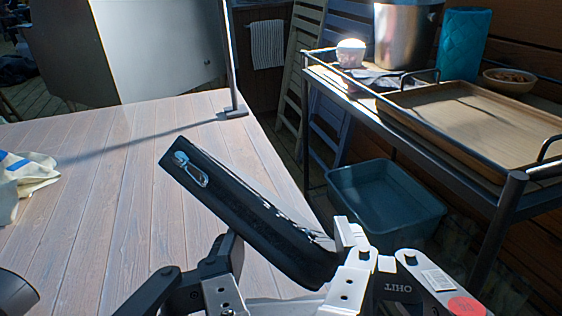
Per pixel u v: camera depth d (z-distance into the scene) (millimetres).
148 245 480
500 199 424
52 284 427
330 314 97
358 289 110
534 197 442
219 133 782
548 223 813
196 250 466
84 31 1295
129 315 115
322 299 117
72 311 391
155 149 731
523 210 426
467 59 769
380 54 941
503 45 830
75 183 631
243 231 169
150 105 966
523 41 779
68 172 667
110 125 858
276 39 2128
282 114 2295
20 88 3686
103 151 737
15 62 3766
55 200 587
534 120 612
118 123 867
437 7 832
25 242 497
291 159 2047
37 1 1389
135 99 1447
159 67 1514
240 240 181
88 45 1327
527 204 431
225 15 747
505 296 875
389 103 625
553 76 731
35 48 1608
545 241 829
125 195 589
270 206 172
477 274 488
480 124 613
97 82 1425
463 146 473
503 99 668
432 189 1226
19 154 697
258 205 171
